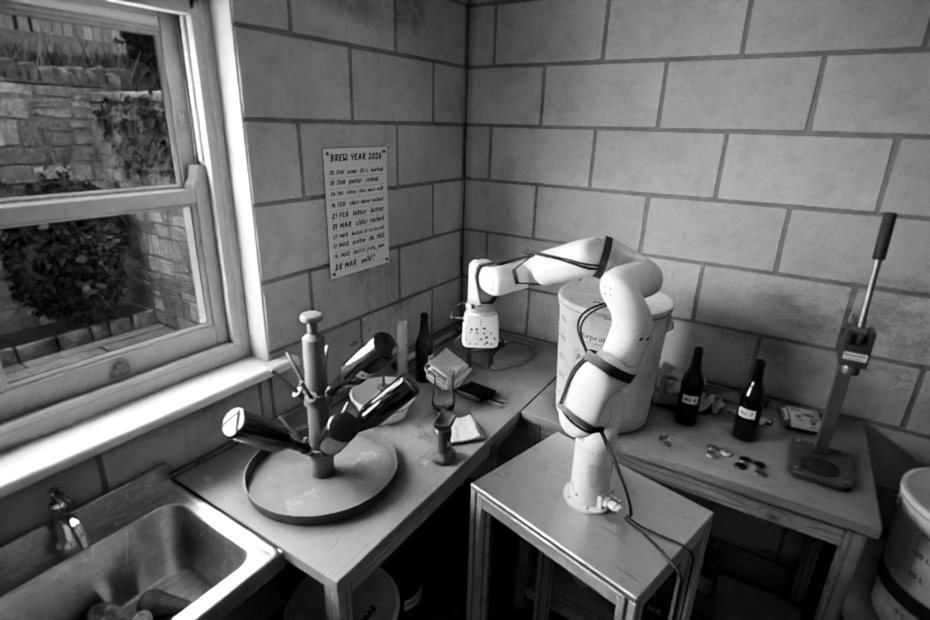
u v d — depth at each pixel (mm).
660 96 1814
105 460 1249
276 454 1484
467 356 1500
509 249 2297
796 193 1676
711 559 1961
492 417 1711
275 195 1504
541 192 2145
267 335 1582
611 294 1066
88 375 1282
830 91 1562
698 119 1769
